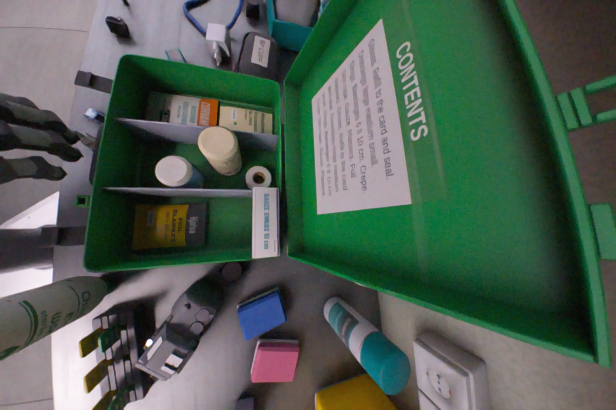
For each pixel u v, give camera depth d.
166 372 0.210
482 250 0.101
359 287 0.415
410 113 0.144
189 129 0.285
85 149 0.283
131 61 0.261
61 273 0.249
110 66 0.314
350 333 0.275
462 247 0.110
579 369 0.141
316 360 0.356
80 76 0.235
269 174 0.354
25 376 0.712
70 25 1.000
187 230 0.299
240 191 0.288
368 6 0.188
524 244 0.086
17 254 0.493
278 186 0.323
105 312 0.257
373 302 0.421
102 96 0.303
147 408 0.256
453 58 0.117
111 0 0.330
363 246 0.184
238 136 0.317
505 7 0.072
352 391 0.340
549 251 0.078
